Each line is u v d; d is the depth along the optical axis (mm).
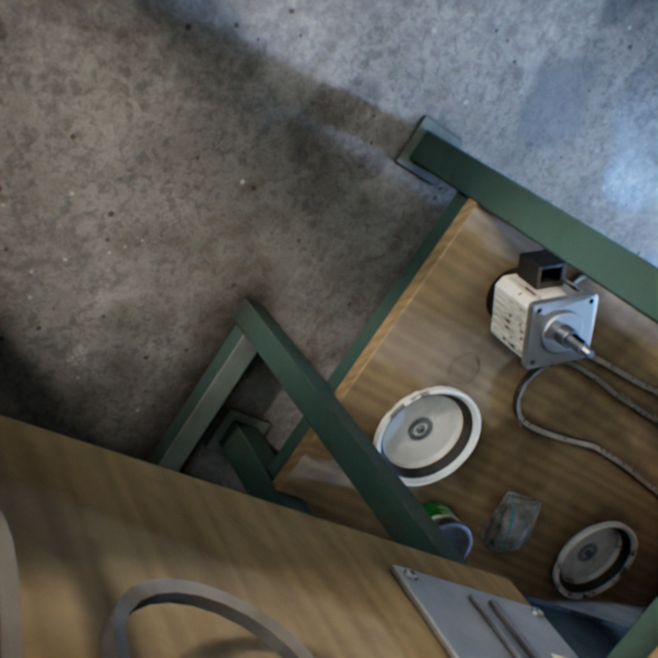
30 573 427
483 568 1362
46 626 402
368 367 1107
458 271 1088
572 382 1246
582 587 1446
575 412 1276
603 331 1222
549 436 1265
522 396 1224
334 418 968
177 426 1206
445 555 794
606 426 1313
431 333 1117
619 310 1214
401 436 1175
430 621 613
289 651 425
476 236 1074
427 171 1200
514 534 1290
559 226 944
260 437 1270
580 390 1259
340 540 656
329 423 971
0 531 375
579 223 926
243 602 432
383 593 621
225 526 576
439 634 604
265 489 1164
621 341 1243
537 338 1046
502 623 674
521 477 1298
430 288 1085
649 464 1389
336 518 1205
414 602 629
